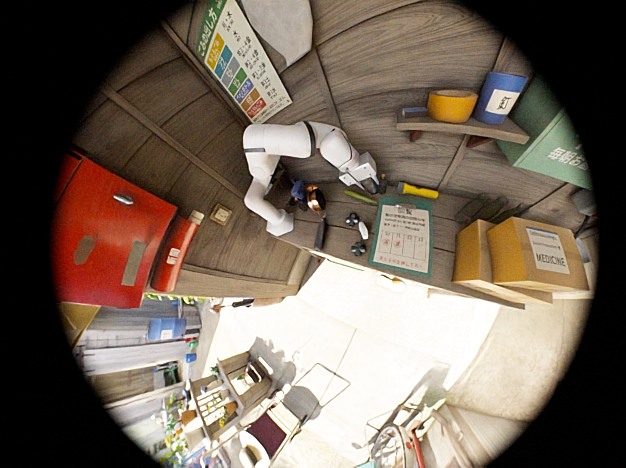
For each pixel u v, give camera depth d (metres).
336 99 0.238
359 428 0.424
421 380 0.474
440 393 0.363
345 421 0.490
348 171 0.314
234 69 0.154
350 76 0.168
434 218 0.350
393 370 0.596
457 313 0.566
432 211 0.361
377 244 0.406
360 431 0.407
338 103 0.252
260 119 0.348
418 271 0.315
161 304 1.665
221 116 0.292
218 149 0.348
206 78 0.164
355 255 0.420
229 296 0.548
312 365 0.836
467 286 0.219
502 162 0.141
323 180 0.671
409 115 0.166
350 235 0.471
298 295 1.195
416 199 0.406
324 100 0.250
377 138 0.319
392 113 0.224
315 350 0.894
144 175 0.159
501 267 0.121
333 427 0.481
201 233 0.391
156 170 0.186
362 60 0.126
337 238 0.489
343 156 0.254
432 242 0.324
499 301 0.160
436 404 0.332
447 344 0.512
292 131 0.204
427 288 0.750
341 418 0.513
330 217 0.545
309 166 0.589
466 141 0.171
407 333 0.684
